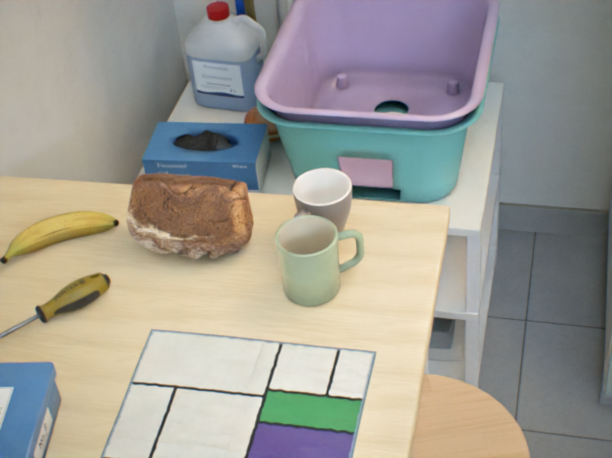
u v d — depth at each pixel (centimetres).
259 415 129.1
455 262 214.7
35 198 164.7
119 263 151.9
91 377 136.1
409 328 137.8
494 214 241.8
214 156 200.1
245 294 145.0
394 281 144.4
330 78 222.7
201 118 222.9
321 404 129.6
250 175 199.8
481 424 161.6
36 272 151.9
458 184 199.7
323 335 138.1
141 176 149.9
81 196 164.1
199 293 145.9
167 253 148.6
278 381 132.9
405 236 151.0
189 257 151.6
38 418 123.8
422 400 166.0
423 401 165.8
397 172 190.5
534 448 212.2
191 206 146.2
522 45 228.1
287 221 141.2
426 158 186.5
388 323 138.7
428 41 216.3
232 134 204.8
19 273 152.1
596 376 224.4
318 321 140.1
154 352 138.3
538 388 223.4
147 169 202.7
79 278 145.1
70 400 133.6
